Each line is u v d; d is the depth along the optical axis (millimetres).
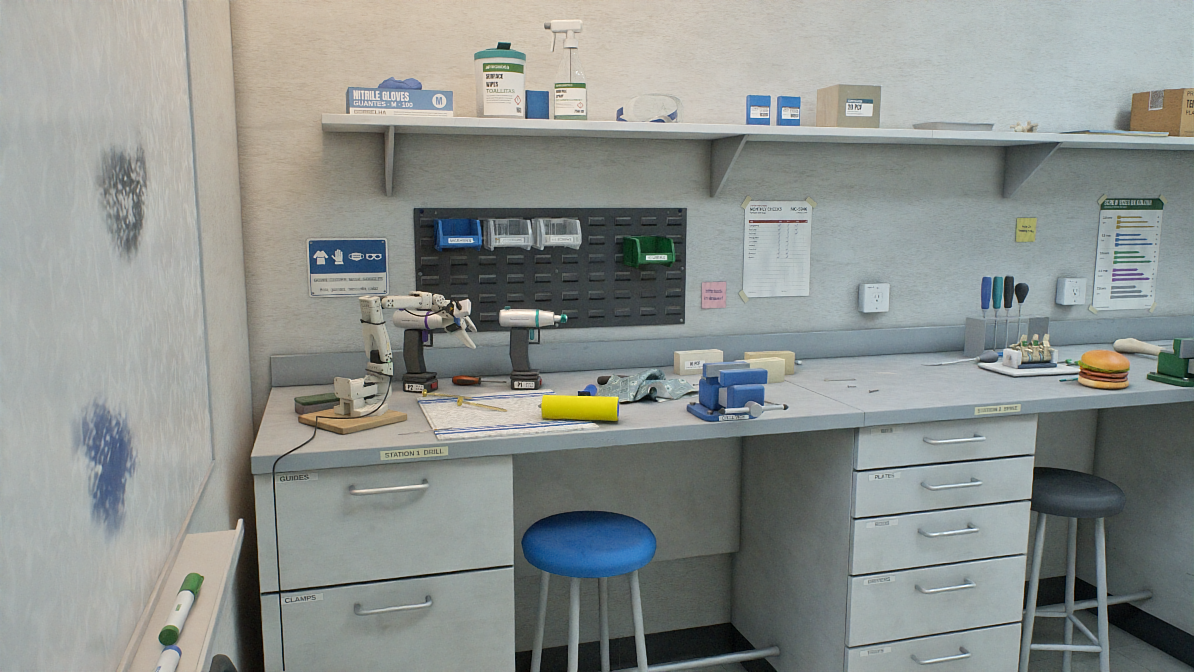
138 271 932
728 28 2481
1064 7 2774
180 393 1152
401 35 2244
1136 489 2843
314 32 2187
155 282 1019
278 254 2237
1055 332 2918
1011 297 2701
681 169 2501
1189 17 2912
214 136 1733
